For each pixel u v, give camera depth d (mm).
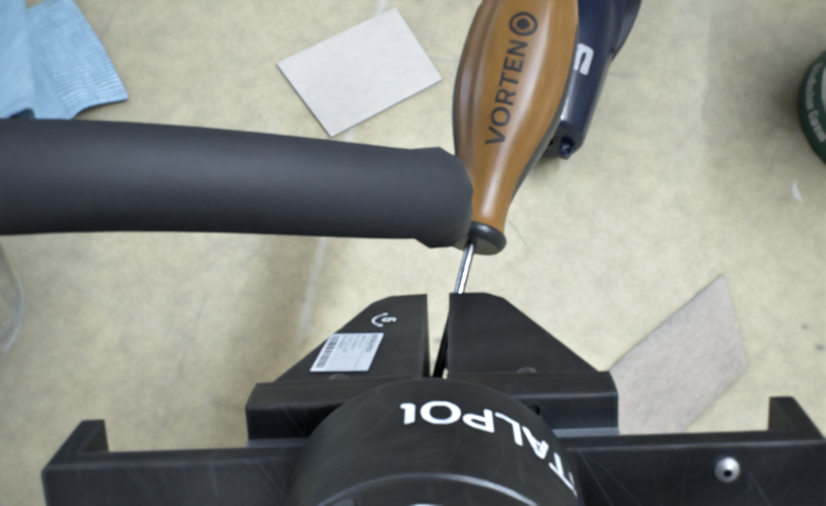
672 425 403
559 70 290
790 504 191
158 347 411
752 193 452
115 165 59
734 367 414
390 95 465
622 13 459
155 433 396
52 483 194
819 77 467
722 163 458
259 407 200
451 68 475
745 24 492
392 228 73
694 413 405
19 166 56
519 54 286
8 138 56
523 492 154
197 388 405
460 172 77
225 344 413
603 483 191
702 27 490
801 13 496
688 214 446
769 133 466
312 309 421
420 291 426
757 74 480
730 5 497
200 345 412
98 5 484
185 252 430
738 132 465
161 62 471
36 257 427
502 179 284
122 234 433
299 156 67
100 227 60
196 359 410
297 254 431
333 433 177
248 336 415
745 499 191
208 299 421
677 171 455
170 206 62
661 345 417
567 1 298
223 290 423
